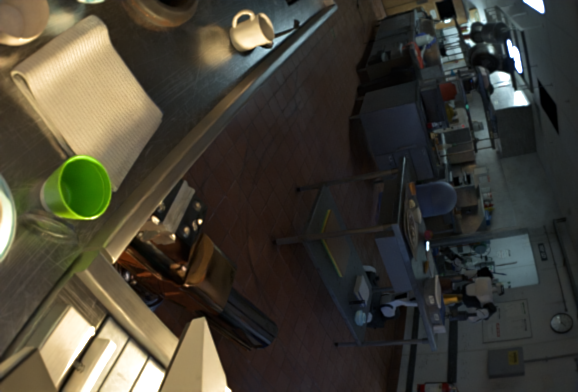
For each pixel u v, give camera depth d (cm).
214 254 144.6
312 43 411.0
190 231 119.2
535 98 602.4
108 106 56.8
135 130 61.4
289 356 262.5
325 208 297.7
